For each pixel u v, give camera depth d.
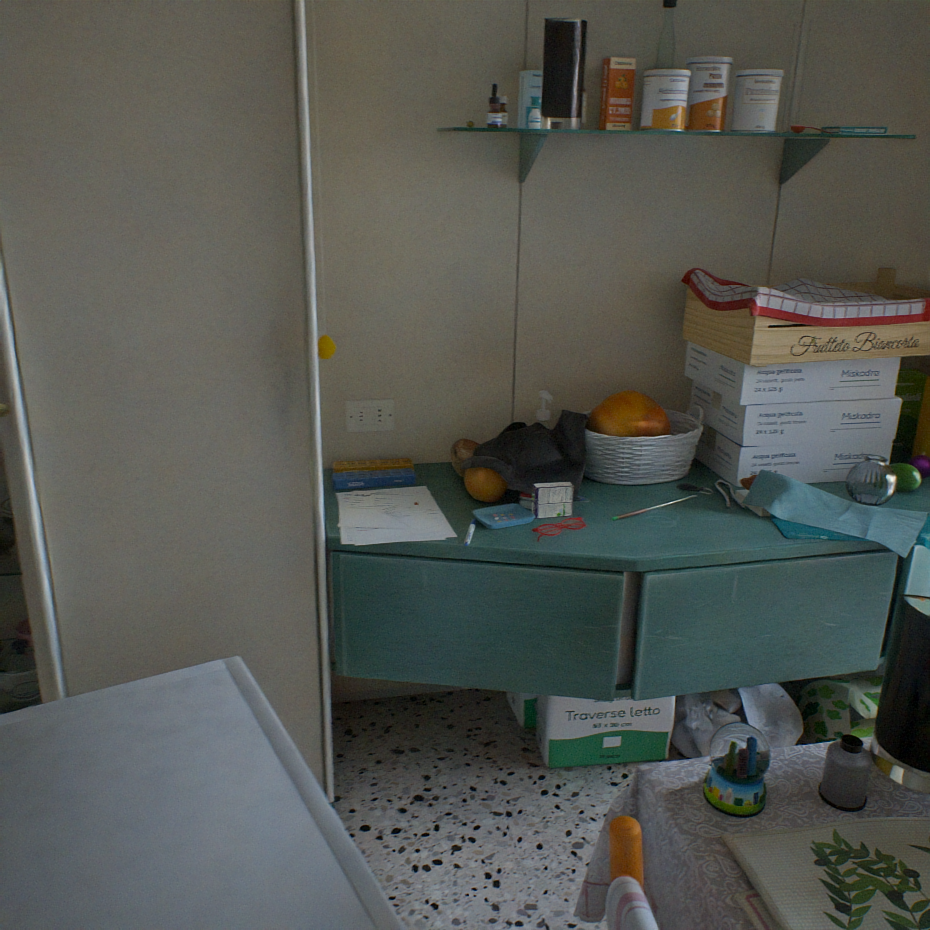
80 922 0.853
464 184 2.098
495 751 2.314
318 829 0.971
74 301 1.627
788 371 2.095
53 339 1.640
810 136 2.011
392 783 2.193
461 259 2.154
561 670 1.889
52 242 1.588
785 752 1.091
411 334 2.188
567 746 2.224
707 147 2.186
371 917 0.863
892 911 0.860
